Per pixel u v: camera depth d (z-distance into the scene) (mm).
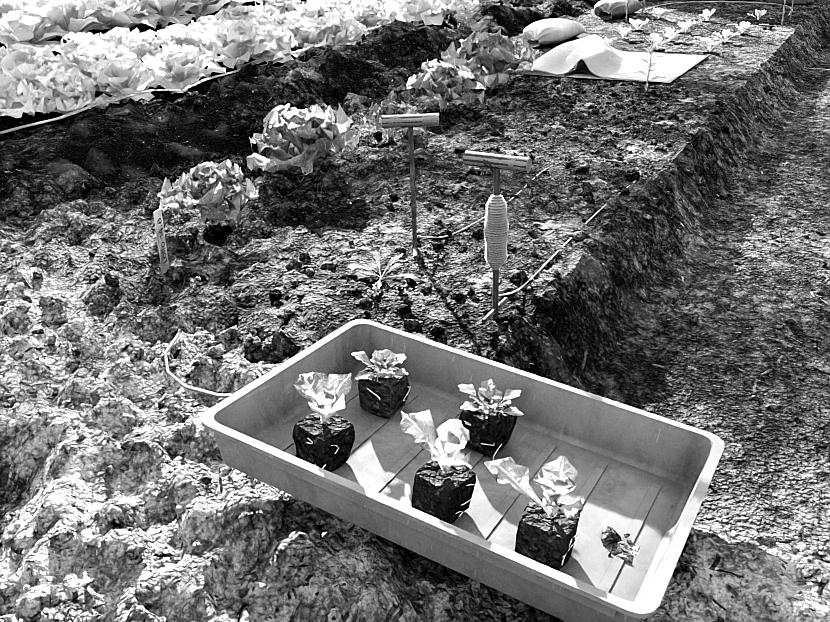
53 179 1650
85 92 2252
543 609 579
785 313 1229
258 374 958
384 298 1099
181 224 1494
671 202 1501
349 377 717
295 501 734
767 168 1881
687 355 1125
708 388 1045
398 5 3687
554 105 2105
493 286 1016
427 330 1026
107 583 675
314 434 695
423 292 1116
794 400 1013
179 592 650
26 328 1106
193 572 657
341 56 2467
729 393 1033
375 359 794
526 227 1333
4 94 1979
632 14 3724
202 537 698
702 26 3311
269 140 1572
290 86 2189
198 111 2080
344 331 852
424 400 830
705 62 2584
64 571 673
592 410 767
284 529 725
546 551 608
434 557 615
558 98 2175
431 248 1257
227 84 2247
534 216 1378
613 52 2608
